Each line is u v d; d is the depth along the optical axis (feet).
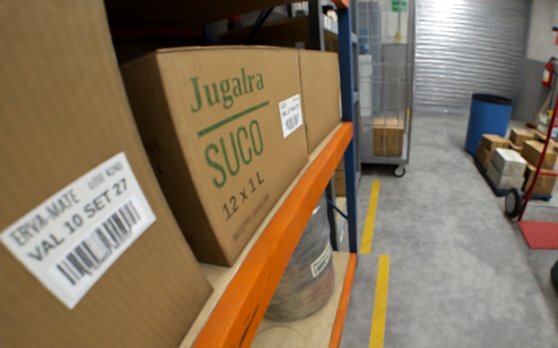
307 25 2.456
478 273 3.453
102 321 0.329
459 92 12.668
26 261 0.197
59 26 0.188
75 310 0.275
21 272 0.189
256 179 0.952
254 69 0.819
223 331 0.608
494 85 11.984
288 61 1.094
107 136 0.335
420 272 3.553
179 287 0.566
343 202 4.732
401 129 5.492
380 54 11.321
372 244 4.110
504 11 9.472
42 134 0.211
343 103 2.370
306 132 1.575
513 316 2.772
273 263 0.908
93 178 0.317
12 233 0.178
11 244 0.176
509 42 10.401
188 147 0.565
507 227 4.333
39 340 0.201
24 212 0.196
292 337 2.479
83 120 0.278
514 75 11.380
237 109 0.764
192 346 0.565
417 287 3.326
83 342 0.280
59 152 0.244
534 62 10.739
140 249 0.442
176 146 0.539
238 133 0.793
